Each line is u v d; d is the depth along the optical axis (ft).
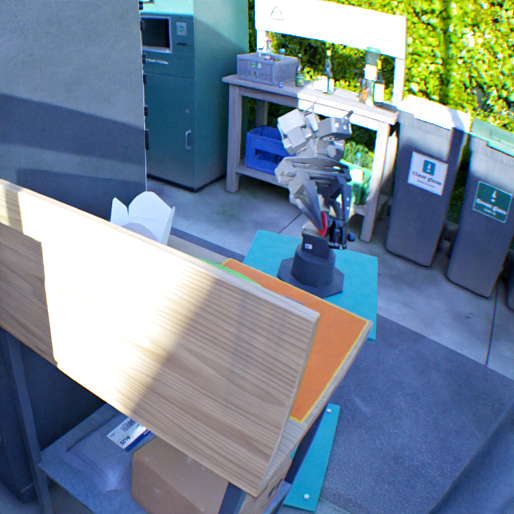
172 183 12.174
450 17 8.093
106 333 2.456
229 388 1.940
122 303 2.259
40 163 3.589
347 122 2.178
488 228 6.541
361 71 11.538
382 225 9.833
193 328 1.968
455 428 4.960
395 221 8.383
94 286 2.369
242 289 1.694
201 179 11.589
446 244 8.904
